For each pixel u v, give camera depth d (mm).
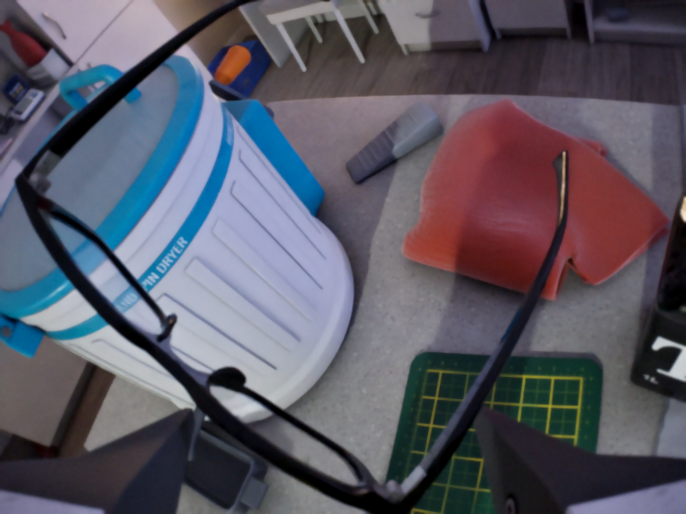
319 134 691
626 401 347
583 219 436
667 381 305
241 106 485
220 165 339
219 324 370
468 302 461
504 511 103
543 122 535
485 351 428
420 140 587
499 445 112
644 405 337
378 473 407
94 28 1734
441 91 2009
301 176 558
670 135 450
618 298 395
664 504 68
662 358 282
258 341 406
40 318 296
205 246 335
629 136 473
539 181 476
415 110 588
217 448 484
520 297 440
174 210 307
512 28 1991
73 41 1668
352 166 618
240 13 2969
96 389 1944
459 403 409
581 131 505
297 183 554
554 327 410
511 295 445
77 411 1926
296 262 425
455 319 457
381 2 1990
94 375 1996
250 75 2638
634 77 1615
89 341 332
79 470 85
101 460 92
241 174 366
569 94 1710
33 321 301
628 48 1702
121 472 87
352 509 398
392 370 457
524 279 415
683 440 305
